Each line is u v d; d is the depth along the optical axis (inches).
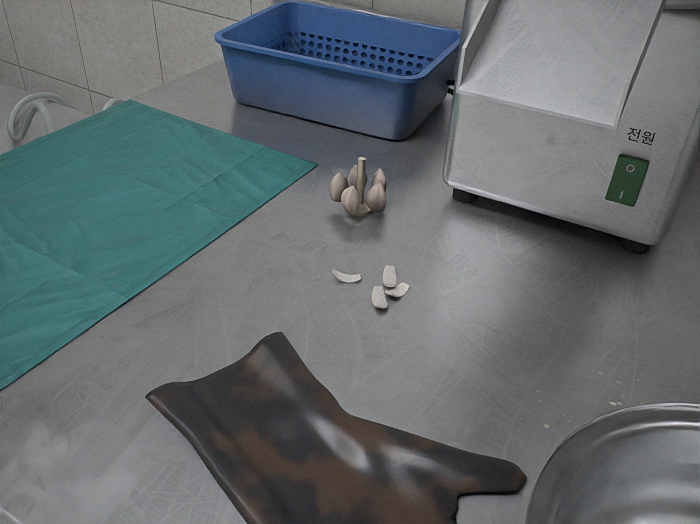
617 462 12.68
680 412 12.61
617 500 13.23
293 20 32.72
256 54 27.52
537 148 20.89
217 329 18.14
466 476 14.30
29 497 13.90
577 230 22.66
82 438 15.13
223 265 20.41
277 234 21.83
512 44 15.89
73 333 17.77
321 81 26.94
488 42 16.07
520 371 17.29
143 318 18.38
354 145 27.04
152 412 15.79
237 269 20.28
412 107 26.37
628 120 19.12
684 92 18.03
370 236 21.93
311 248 21.28
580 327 18.74
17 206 22.53
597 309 19.39
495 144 21.51
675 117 18.47
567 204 21.38
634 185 19.77
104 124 27.66
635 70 14.12
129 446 15.00
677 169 19.19
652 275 20.79
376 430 15.15
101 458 14.72
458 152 22.31
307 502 13.85
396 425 15.75
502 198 22.46
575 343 18.21
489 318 18.90
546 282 20.32
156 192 23.55
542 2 16.18
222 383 16.51
